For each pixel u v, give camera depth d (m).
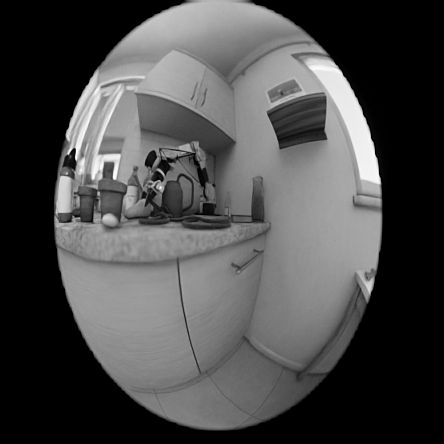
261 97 0.393
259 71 0.322
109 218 0.063
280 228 0.382
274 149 0.391
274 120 0.253
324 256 0.173
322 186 0.193
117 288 0.059
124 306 0.061
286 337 0.214
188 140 0.659
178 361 0.106
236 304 0.287
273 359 0.193
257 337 0.379
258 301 0.443
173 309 0.130
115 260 0.054
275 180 0.404
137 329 0.065
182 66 0.243
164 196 0.347
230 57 0.364
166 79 0.216
